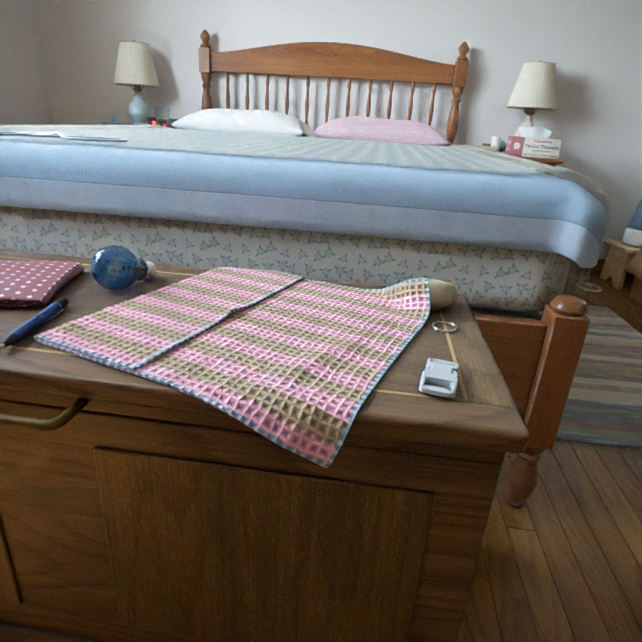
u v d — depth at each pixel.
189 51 2.593
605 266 2.618
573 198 0.789
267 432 0.405
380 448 0.440
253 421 0.407
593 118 2.464
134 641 0.590
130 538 0.516
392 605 0.503
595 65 2.377
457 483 0.440
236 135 1.791
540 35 2.360
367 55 2.436
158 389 0.429
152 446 0.470
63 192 0.891
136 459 0.474
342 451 0.443
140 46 2.450
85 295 0.628
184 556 0.516
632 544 0.906
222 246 0.907
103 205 0.891
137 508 0.498
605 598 0.795
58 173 0.880
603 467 1.118
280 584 0.513
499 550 0.877
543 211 0.797
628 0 2.260
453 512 0.453
